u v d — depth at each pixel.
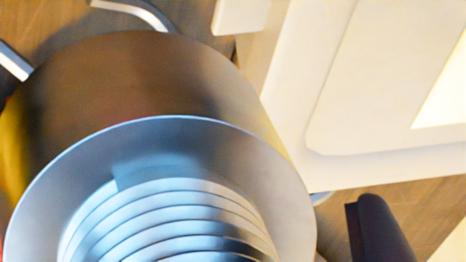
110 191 0.112
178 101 0.113
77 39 0.370
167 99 0.113
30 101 0.122
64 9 0.355
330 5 0.242
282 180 0.116
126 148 0.111
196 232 0.105
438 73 0.283
